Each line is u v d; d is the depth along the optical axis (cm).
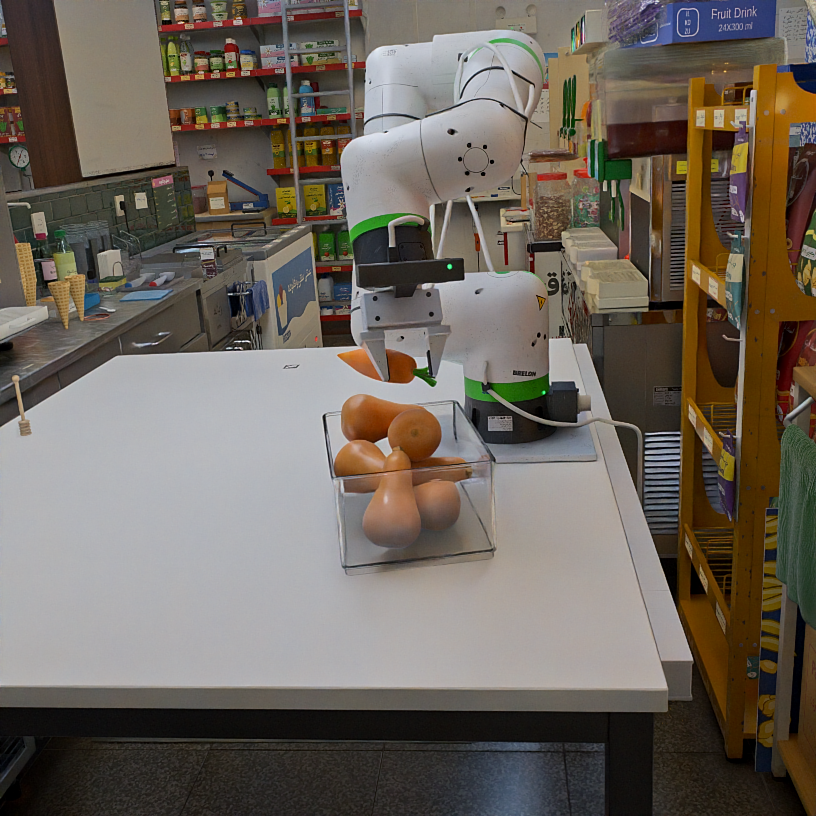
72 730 91.4
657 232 233.5
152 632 97.2
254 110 593.5
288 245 442.6
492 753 204.9
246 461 146.0
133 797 198.7
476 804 190.0
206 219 597.8
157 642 95.2
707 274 201.9
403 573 106.3
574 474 131.9
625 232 295.4
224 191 599.6
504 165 110.3
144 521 125.7
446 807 189.8
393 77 148.4
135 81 441.8
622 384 241.1
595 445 142.7
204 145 627.9
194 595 104.5
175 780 203.1
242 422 165.8
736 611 186.1
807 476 146.6
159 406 179.2
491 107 111.2
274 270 412.1
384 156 112.8
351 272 643.3
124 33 430.6
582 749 204.2
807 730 179.8
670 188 230.1
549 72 491.2
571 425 144.3
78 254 339.5
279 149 597.8
